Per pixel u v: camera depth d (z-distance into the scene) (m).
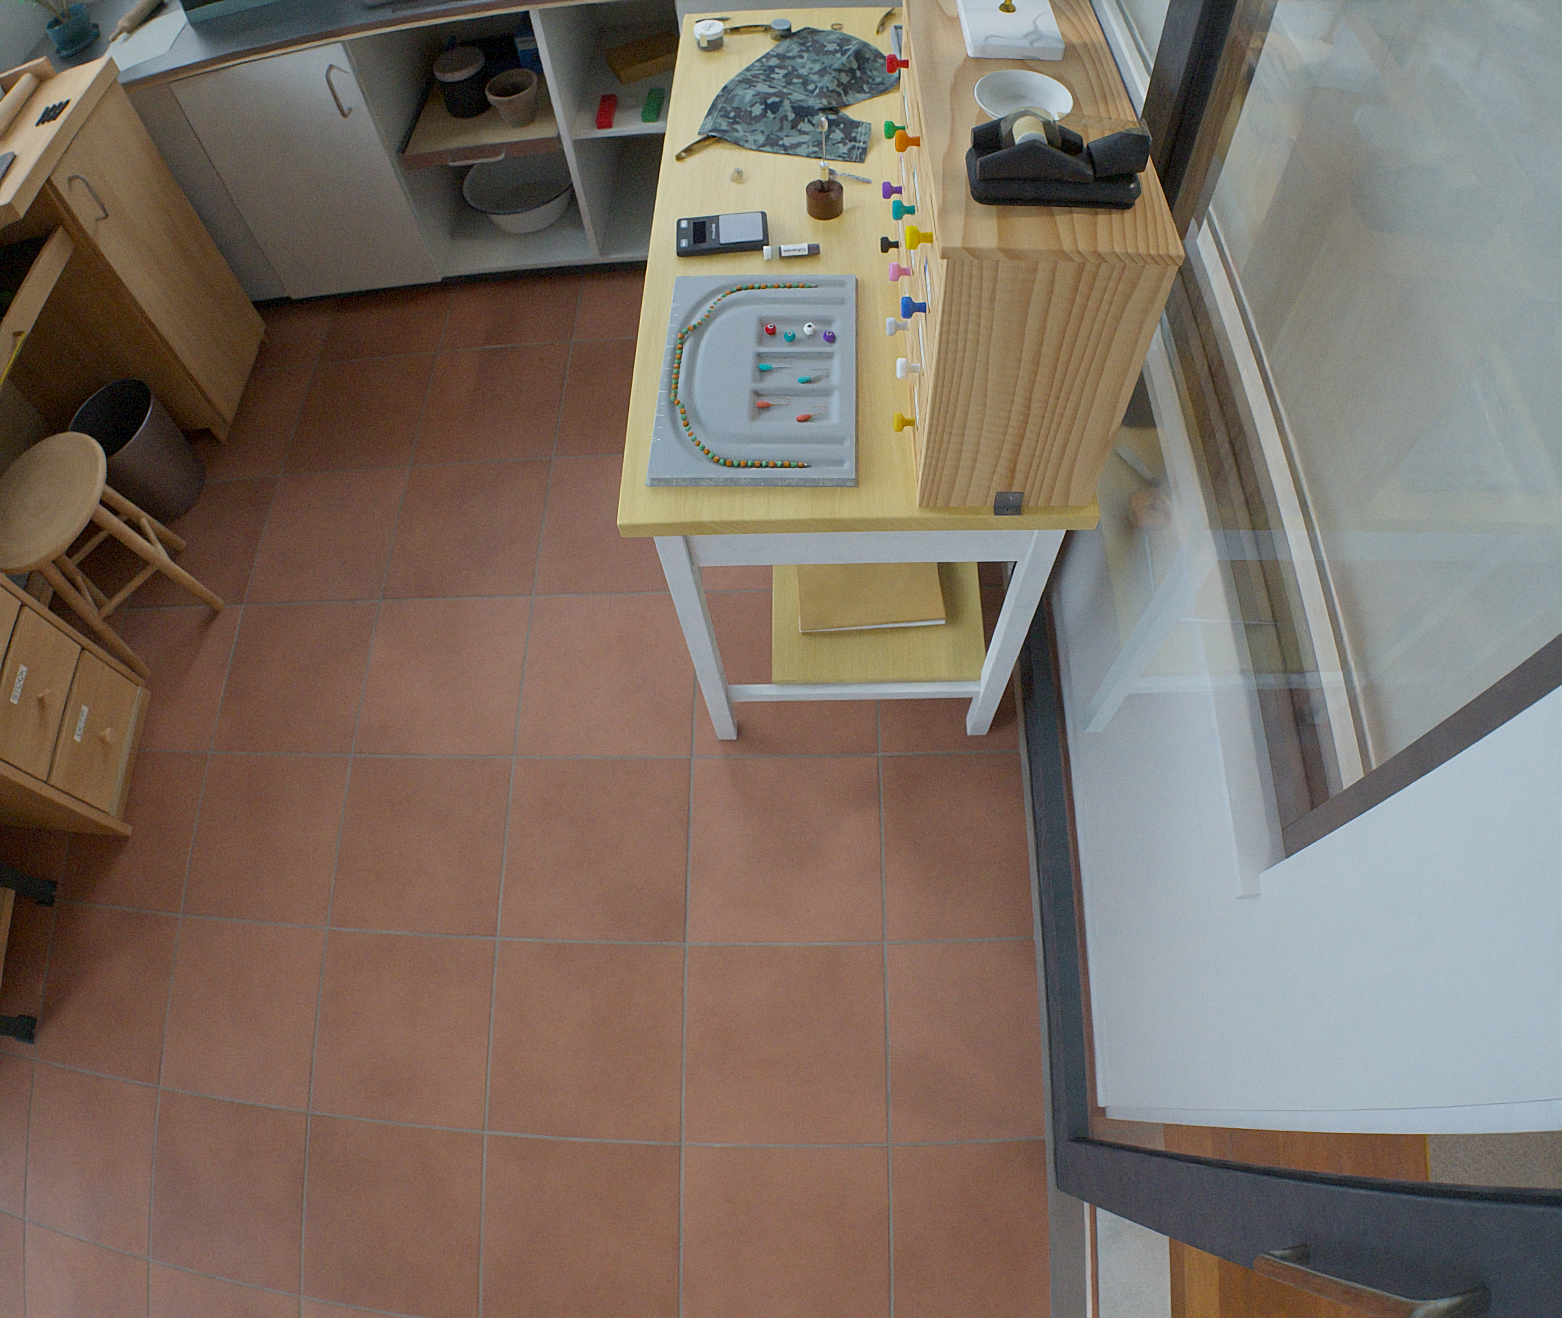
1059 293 0.779
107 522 1.597
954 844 1.677
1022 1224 1.398
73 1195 1.399
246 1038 1.547
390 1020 1.565
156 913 1.647
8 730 1.384
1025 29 0.850
